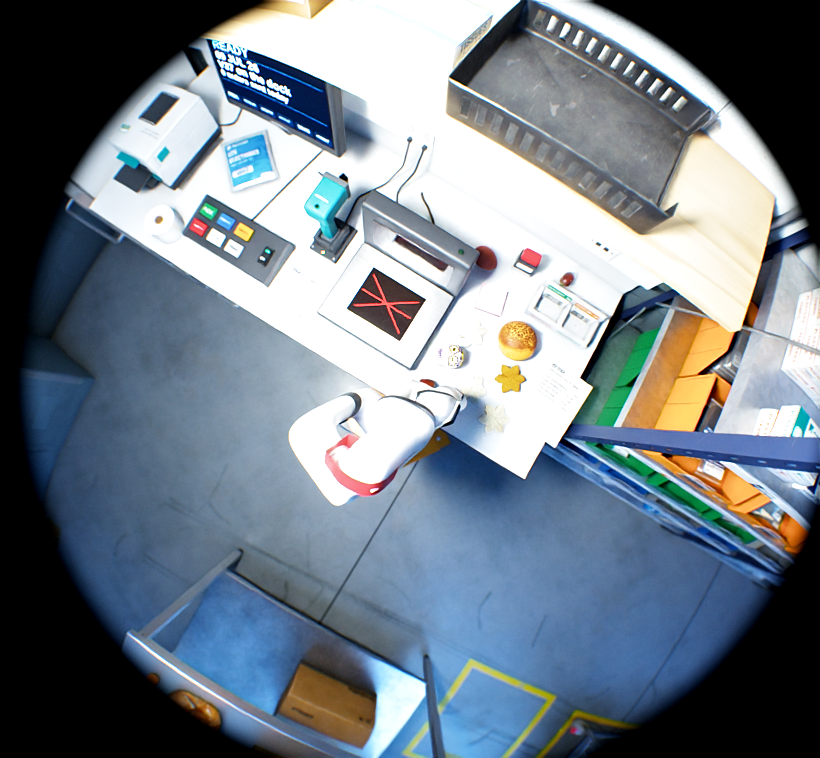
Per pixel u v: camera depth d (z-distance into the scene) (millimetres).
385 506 1824
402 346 952
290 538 1772
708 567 1930
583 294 1050
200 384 1803
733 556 1413
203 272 969
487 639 1801
